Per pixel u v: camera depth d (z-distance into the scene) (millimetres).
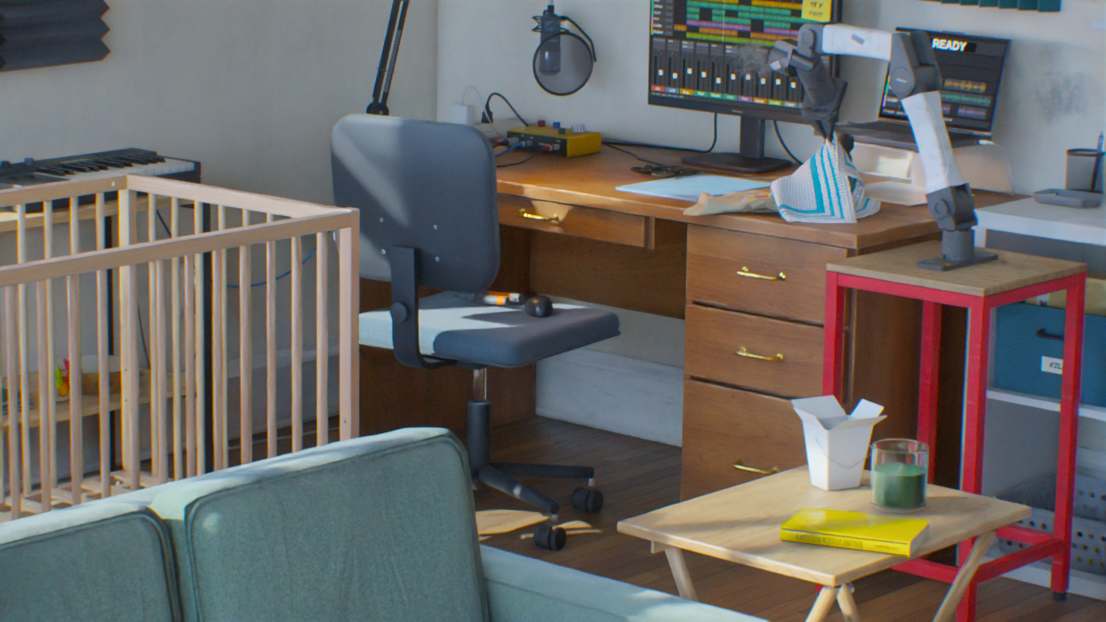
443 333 6130
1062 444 5795
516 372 7288
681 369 7055
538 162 6662
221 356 5234
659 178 6452
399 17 7334
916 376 6045
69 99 6565
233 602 3557
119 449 6820
